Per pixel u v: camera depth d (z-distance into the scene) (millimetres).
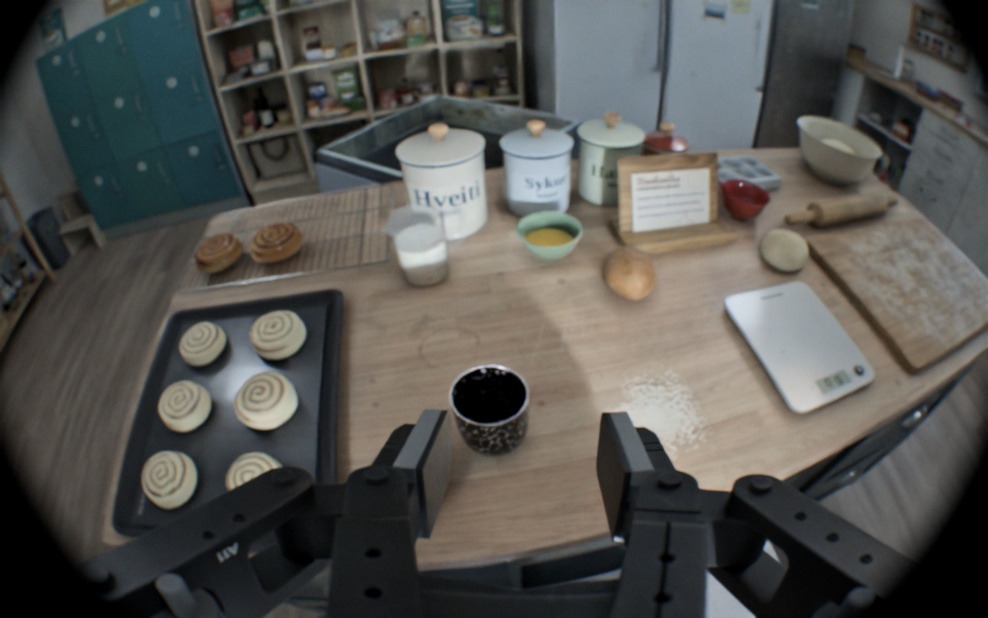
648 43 2146
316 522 77
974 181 1535
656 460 100
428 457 98
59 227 2369
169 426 473
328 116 2435
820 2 1987
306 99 2590
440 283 705
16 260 2045
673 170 731
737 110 2473
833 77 2358
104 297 2093
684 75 2291
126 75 1891
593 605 50
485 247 770
